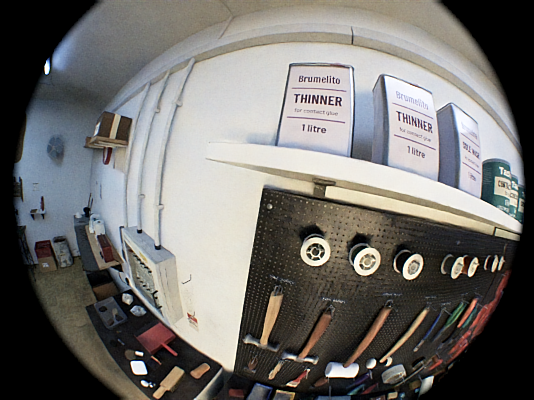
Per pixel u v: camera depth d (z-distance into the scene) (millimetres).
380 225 252
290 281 314
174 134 473
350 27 221
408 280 218
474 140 79
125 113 719
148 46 479
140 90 611
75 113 815
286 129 198
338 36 250
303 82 186
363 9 213
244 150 134
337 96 169
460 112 87
